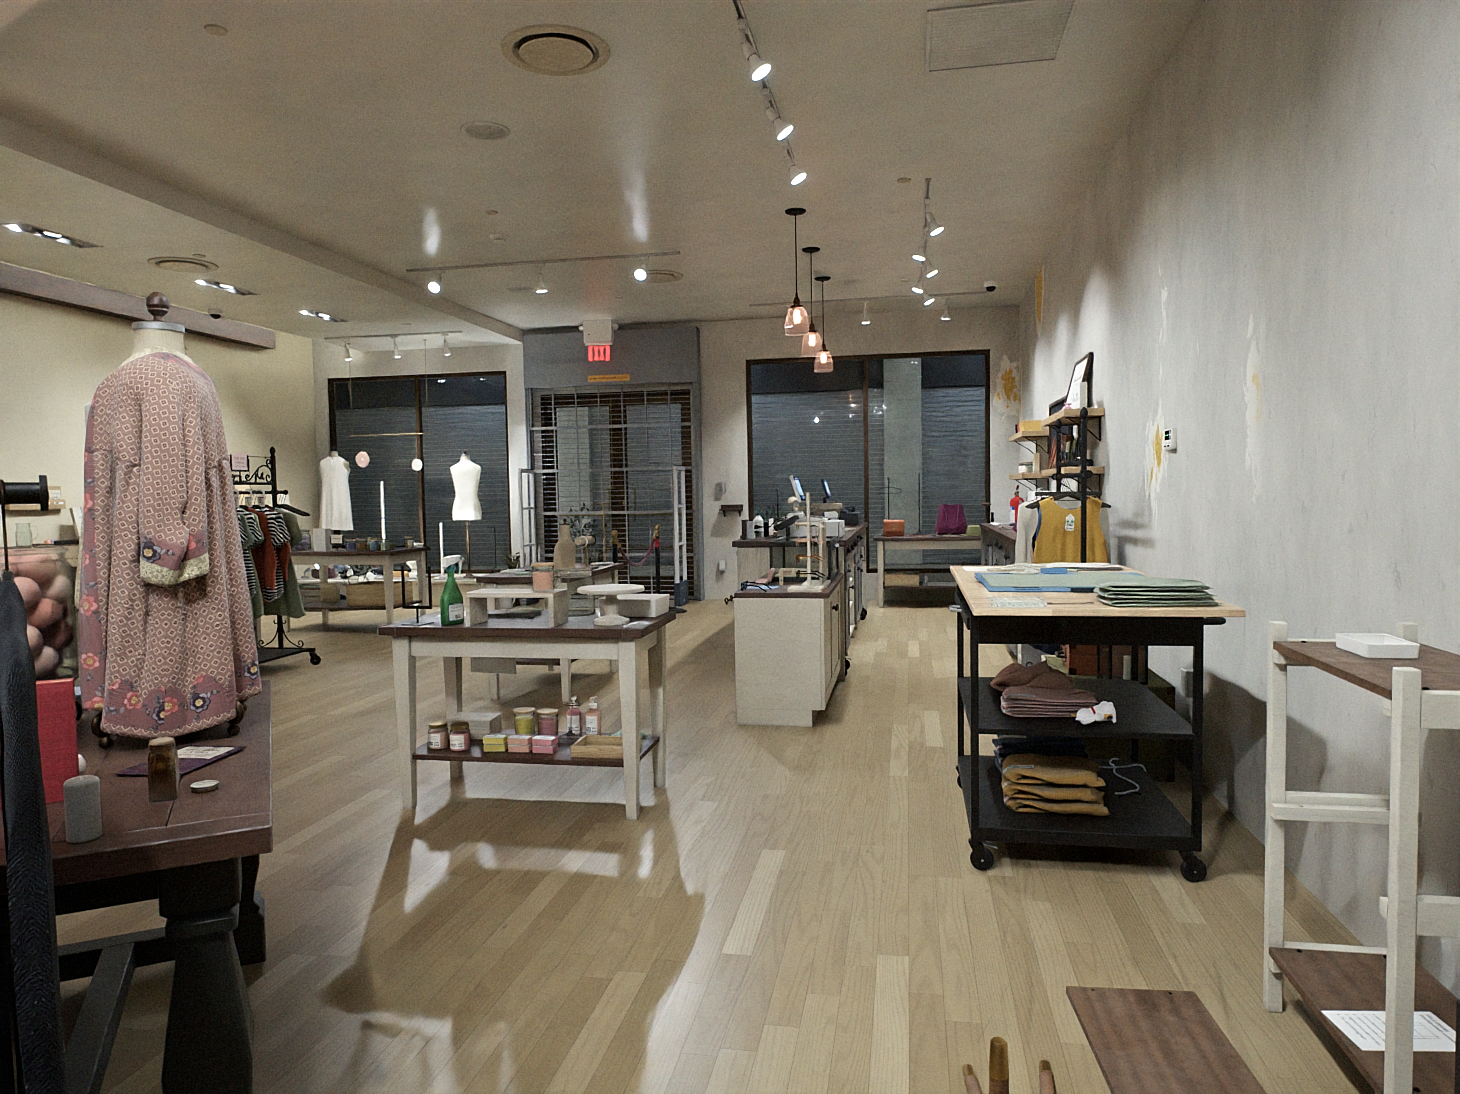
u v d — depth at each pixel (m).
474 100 4.777
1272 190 3.192
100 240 6.650
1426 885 2.270
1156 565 4.719
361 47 4.195
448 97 4.736
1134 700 3.463
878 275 8.840
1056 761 3.382
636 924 2.787
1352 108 2.617
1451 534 2.155
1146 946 2.600
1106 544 5.560
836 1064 2.090
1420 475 2.283
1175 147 4.335
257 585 6.717
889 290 9.516
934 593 10.748
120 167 5.596
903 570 10.847
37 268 7.407
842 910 2.856
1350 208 2.633
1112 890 2.963
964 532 10.416
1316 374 2.859
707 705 5.639
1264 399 3.277
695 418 10.977
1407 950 1.663
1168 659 4.513
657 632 4.033
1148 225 4.827
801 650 5.066
